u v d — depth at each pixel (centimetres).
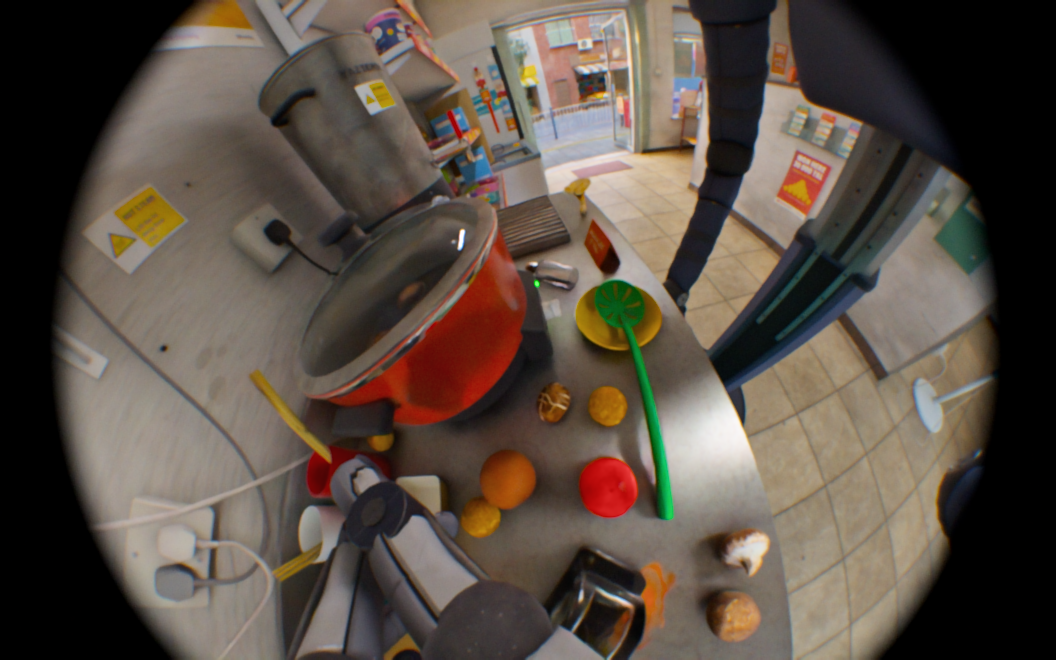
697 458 17.2
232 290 16.0
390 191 29.5
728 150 21.3
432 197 35.3
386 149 24.8
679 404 20.6
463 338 14.5
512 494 16.5
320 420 24.7
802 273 21.5
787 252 23.6
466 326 14.3
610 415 19.4
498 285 16.5
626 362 25.2
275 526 14.0
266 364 20.1
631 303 27.0
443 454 25.6
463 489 22.5
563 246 41.2
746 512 12.6
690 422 19.2
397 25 18.7
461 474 23.5
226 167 12.1
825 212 14.3
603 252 32.6
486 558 17.5
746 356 41.8
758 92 10.8
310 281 29.3
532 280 26.7
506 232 47.1
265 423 18.1
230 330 15.6
